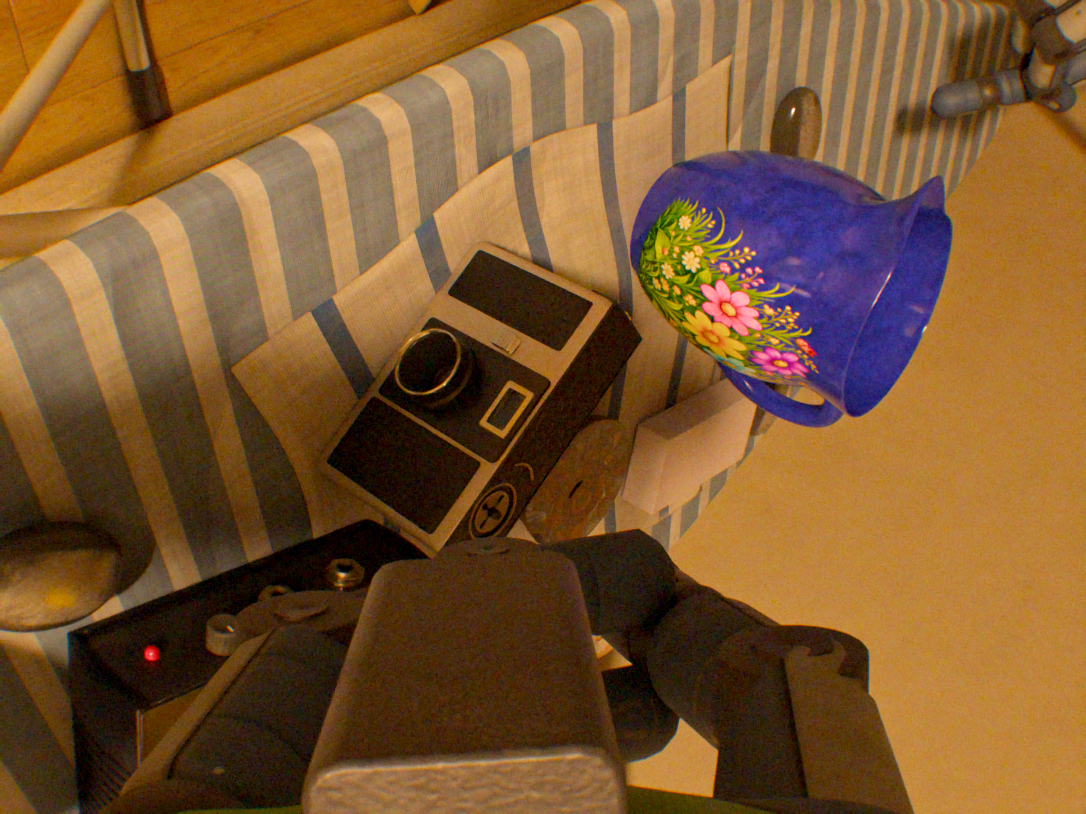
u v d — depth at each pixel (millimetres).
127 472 346
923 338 947
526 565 75
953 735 648
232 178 337
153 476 355
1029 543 764
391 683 56
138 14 1174
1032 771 626
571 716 51
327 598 149
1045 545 762
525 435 381
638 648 178
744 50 518
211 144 1237
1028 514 785
